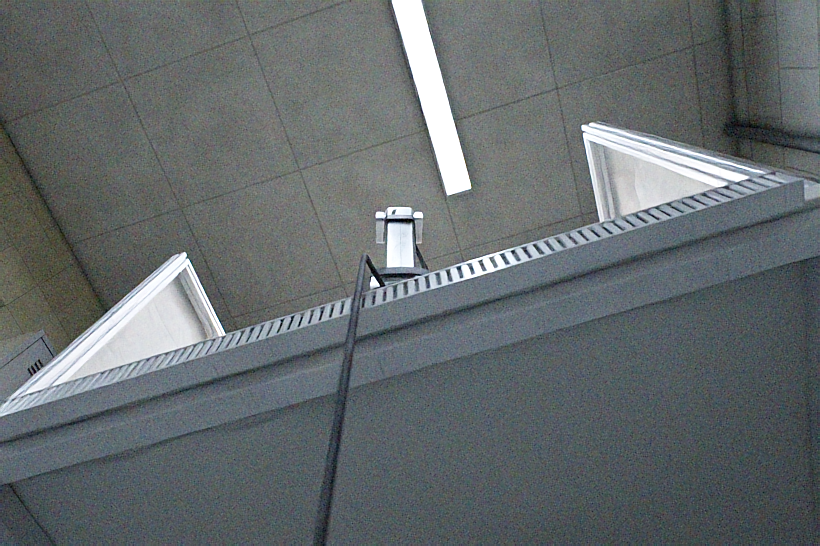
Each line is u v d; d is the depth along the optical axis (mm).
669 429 618
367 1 2121
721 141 2331
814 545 687
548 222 2456
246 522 662
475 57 2200
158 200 2401
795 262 545
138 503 650
